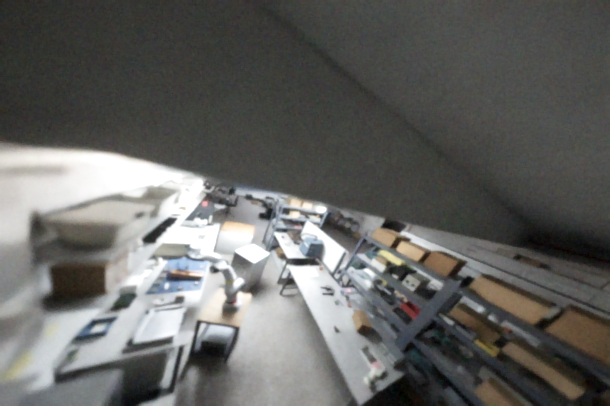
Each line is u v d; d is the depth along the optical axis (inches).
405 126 28.95
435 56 15.61
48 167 16.98
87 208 31.15
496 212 72.37
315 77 19.76
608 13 9.97
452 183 44.86
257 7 15.22
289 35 17.04
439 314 60.38
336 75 20.61
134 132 15.62
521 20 11.39
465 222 62.32
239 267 101.72
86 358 36.75
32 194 26.45
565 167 28.36
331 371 73.75
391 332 80.06
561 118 18.53
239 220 236.82
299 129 21.74
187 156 18.13
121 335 42.67
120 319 46.21
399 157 31.85
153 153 16.86
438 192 43.96
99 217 29.30
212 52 15.34
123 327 44.53
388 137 28.50
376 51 16.84
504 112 20.03
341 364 54.77
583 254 123.03
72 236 27.75
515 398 45.61
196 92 16.12
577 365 74.17
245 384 61.04
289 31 16.90
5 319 16.91
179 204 65.34
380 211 37.20
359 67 19.52
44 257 25.19
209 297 94.00
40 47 11.77
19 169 16.28
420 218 46.39
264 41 16.47
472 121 23.36
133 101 14.72
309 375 69.78
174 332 45.52
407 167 34.15
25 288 23.49
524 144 25.22
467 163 38.71
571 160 25.86
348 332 68.36
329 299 85.55
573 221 66.41
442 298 59.38
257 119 19.26
